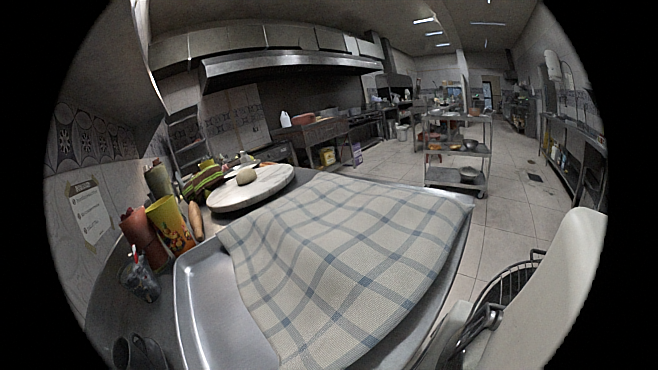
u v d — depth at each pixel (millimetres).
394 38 4329
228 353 109
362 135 4663
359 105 4397
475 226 1153
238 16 1836
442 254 156
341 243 188
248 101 2532
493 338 76
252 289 195
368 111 4059
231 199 425
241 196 427
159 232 240
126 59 133
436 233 179
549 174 1119
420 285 133
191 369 65
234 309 167
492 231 1016
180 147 1938
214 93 2117
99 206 181
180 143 1927
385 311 115
